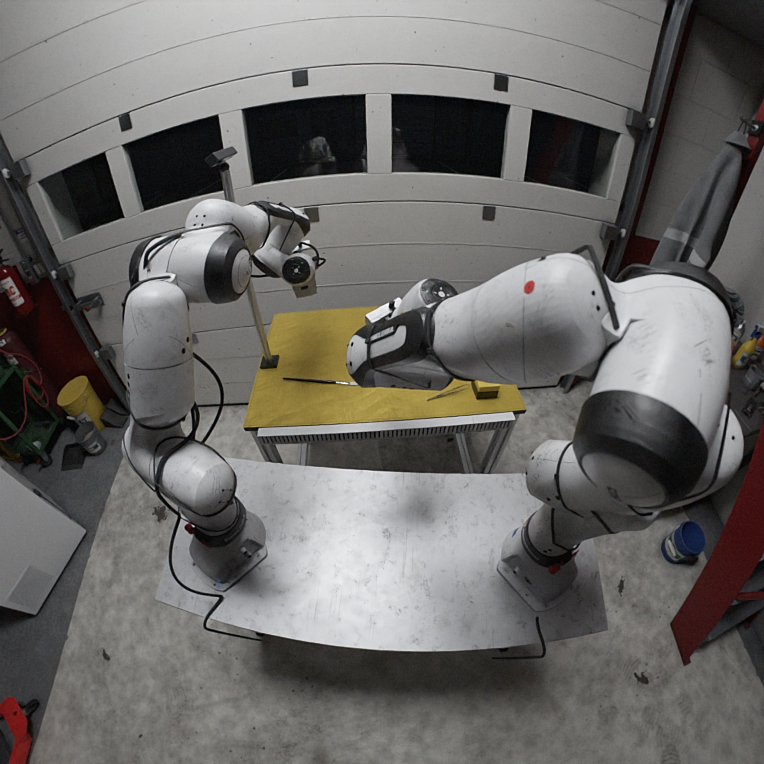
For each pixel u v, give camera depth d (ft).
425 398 3.323
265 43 2.515
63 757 1.905
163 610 3.829
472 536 2.403
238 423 6.651
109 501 5.109
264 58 2.656
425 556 2.307
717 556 2.772
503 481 2.739
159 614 3.768
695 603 2.940
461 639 1.833
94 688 2.675
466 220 4.524
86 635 3.217
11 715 1.926
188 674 3.175
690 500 0.699
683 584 3.709
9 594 2.778
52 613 3.306
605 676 3.005
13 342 4.517
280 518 2.527
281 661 3.528
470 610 1.983
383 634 1.887
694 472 0.455
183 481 1.390
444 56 2.790
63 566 3.880
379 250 4.833
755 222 3.279
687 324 0.534
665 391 0.503
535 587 1.932
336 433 3.057
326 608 2.020
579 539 1.556
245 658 3.498
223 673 3.282
